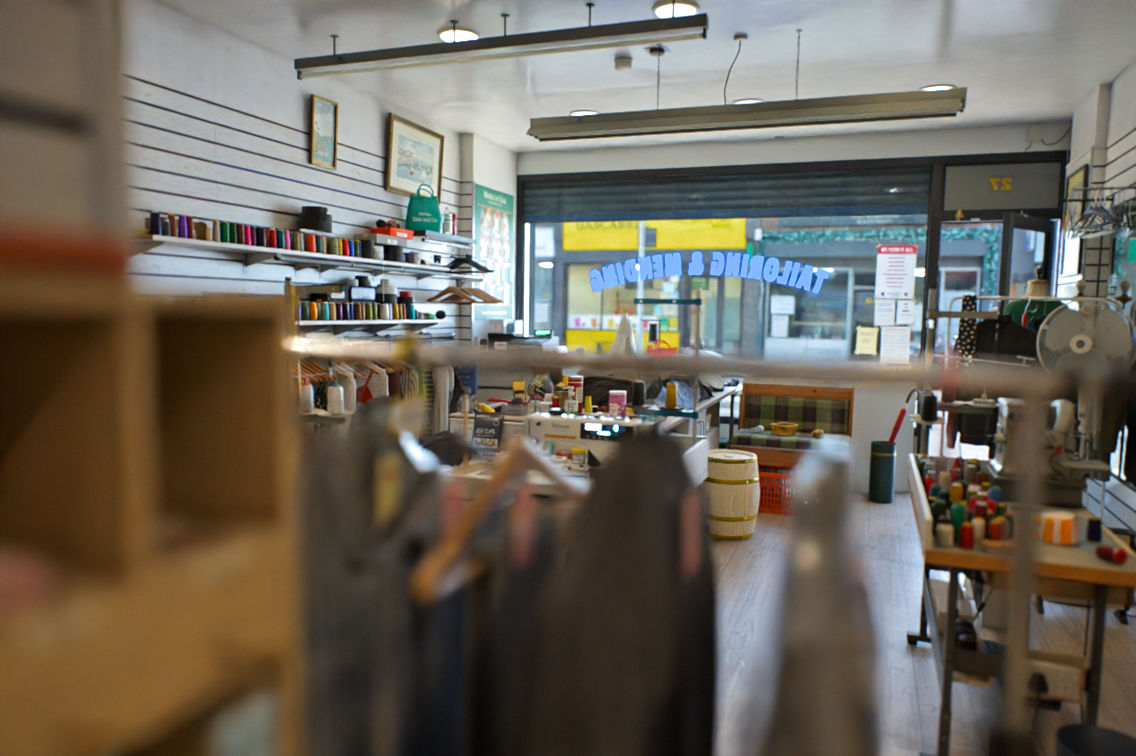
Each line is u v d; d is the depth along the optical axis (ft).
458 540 2.541
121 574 1.591
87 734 1.417
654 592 2.527
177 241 12.226
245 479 2.000
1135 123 14.416
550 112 19.275
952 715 9.344
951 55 14.539
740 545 16.019
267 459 1.971
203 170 13.598
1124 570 7.228
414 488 2.787
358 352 3.149
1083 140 17.205
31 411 1.645
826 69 15.497
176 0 12.558
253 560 1.873
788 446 18.633
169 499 2.093
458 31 13.599
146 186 12.556
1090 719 7.597
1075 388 2.304
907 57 14.696
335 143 16.694
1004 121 19.364
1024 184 19.792
